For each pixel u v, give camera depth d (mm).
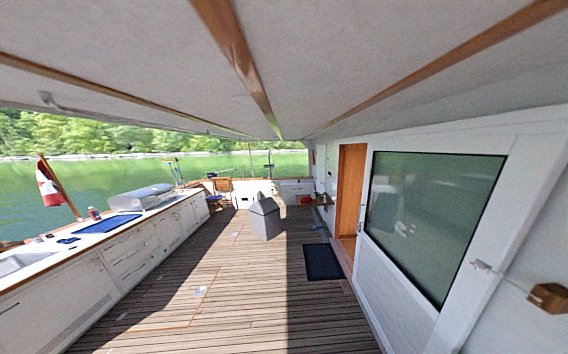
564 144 348
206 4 194
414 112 796
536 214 410
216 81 437
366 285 1356
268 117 923
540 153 380
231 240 2486
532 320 441
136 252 1616
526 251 444
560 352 397
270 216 2374
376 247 1147
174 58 323
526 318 452
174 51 300
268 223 2371
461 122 536
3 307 881
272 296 1534
